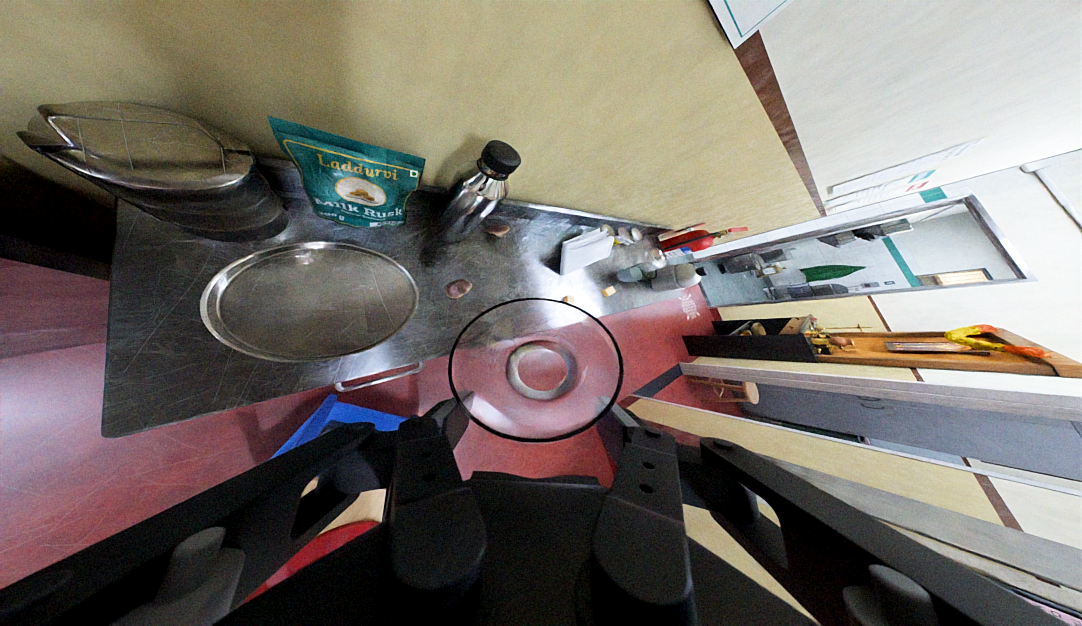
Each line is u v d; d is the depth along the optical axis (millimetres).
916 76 400
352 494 67
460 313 491
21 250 261
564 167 491
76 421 644
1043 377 1251
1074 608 522
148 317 279
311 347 348
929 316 2073
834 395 2279
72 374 662
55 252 292
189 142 232
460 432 104
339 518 400
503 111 330
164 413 265
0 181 306
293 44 219
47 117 171
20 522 568
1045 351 1367
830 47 317
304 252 380
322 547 374
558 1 221
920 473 843
